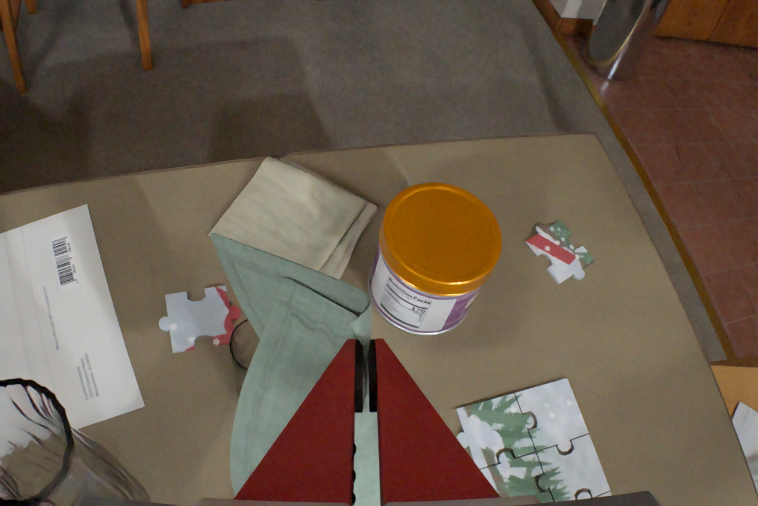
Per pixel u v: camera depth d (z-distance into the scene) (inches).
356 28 74.86
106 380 19.54
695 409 22.12
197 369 20.35
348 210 23.95
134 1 72.99
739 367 35.67
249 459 8.77
